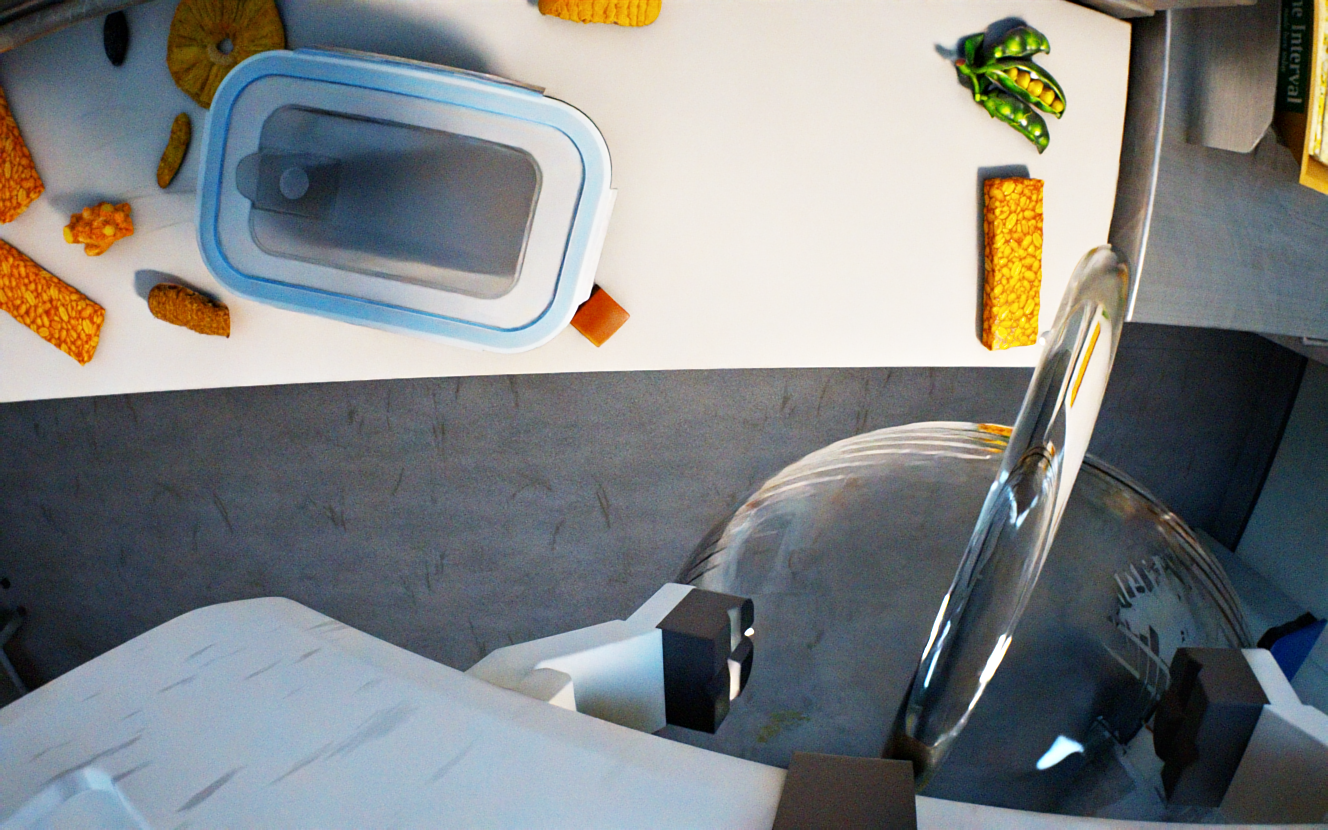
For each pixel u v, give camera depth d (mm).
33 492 1282
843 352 417
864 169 366
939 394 1457
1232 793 55
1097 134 366
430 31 306
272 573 1465
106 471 1290
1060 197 384
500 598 1564
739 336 404
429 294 294
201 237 263
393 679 64
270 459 1335
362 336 376
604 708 88
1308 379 1420
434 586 1528
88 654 1531
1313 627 1243
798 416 1438
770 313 400
